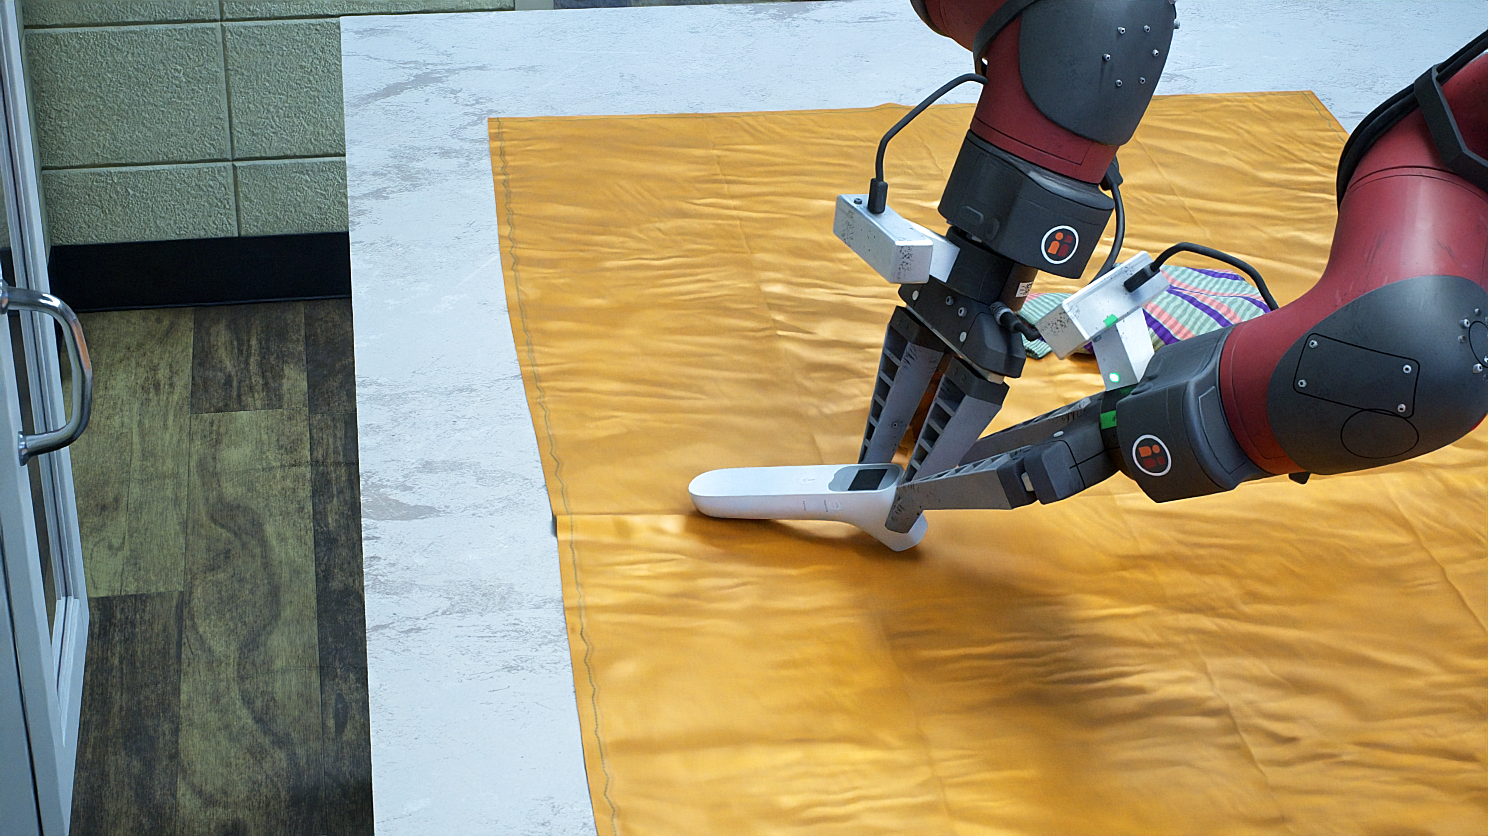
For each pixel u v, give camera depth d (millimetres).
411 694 1450
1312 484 1667
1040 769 1400
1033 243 1477
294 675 2923
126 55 3529
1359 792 1388
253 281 3714
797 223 2002
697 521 1611
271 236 3686
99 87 3544
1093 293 1398
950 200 1521
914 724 1433
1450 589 1566
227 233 3677
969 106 2215
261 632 2996
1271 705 1457
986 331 1504
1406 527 1627
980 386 1505
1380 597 1556
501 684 1460
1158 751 1417
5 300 1497
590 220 1999
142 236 3658
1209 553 1596
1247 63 2317
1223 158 2129
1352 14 2432
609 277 1913
